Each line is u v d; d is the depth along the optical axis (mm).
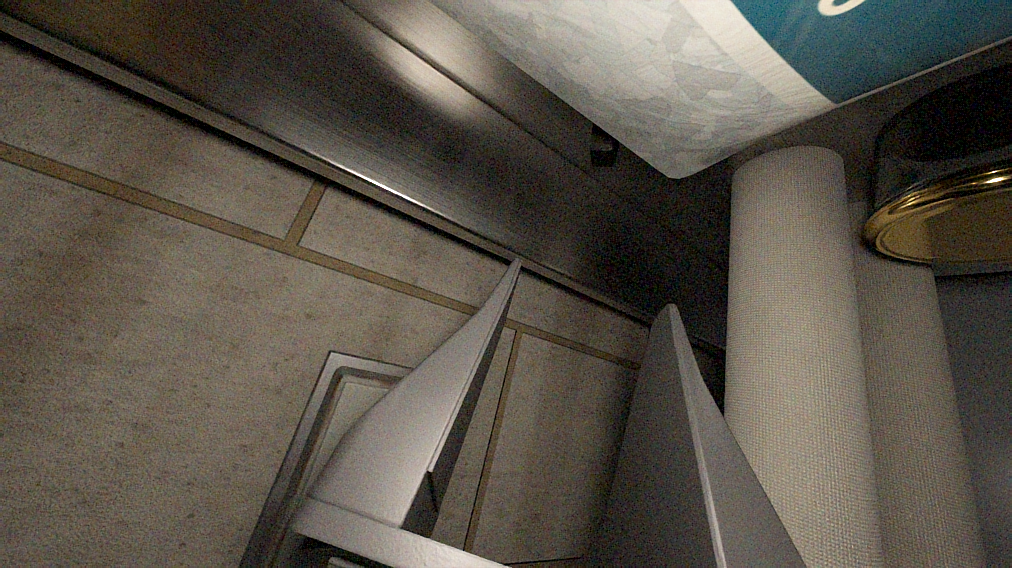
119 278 177
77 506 159
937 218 145
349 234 243
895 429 185
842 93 99
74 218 172
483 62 201
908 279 207
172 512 176
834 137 192
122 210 182
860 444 148
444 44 196
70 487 159
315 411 207
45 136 170
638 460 102
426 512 89
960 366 395
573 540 312
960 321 407
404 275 261
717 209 283
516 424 297
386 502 60
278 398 207
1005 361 371
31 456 154
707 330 346
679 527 76
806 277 175
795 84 96
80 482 161
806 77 92
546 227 243
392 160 187
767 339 175
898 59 84
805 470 147
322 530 56
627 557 95
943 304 423
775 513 70
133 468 170
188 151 200
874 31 76
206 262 198
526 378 310
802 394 158
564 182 261
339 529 57
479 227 212
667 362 100
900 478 177
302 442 201
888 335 201
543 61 129
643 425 105
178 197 195
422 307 265
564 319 346
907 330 198
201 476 184
